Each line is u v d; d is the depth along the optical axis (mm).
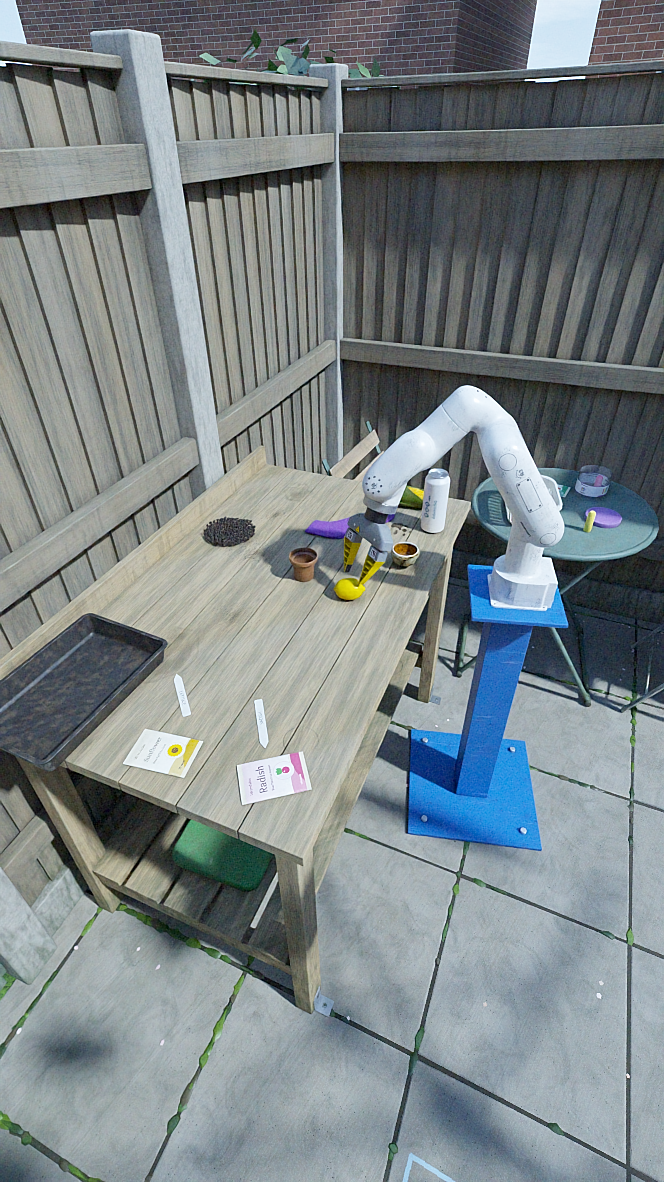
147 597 1430
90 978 1545
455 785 1945
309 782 1015
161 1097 1358
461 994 1502
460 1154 1279
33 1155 1293
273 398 2002
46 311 1156
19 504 1207
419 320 2253
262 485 1871
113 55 1149
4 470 1157
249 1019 1468
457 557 2785
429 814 1871
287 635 1315
